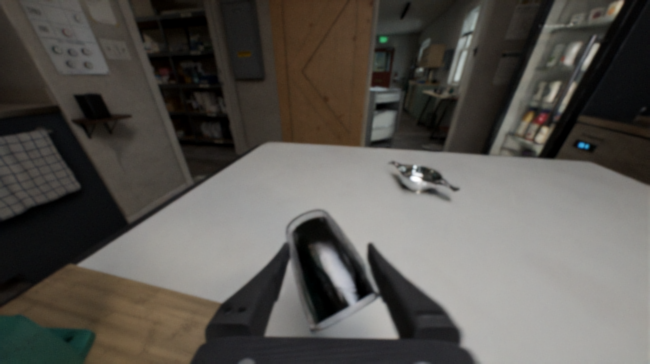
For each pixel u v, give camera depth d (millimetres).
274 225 428
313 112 2477
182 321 244
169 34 3031
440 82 4658
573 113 938
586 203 489
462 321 257
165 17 2508
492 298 284
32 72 1067
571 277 311
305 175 641
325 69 2219
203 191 557
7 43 1014
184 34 2979
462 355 63
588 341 236
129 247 375
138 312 254
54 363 183
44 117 1102
